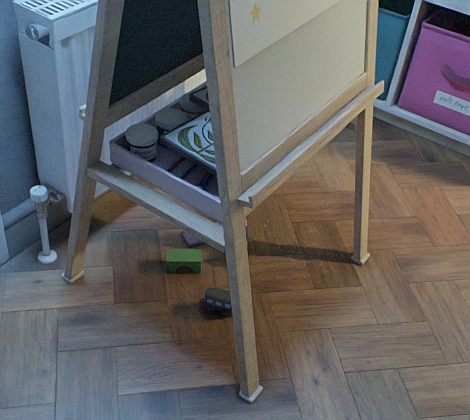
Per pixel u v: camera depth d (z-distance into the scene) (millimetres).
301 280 1546
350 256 1623
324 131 1180
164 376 1316
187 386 1304
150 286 1490
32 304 1423
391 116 2080
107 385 1290
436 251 1666
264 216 1706
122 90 1160
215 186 1195
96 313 1419
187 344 1379
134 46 1105
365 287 1549
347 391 1330
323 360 1381
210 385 1310
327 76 1204
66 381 1289
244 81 985
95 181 1273
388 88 2043
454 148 2011
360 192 1491
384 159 1946
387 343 1431
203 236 1112
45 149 1380
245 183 1054
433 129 1989
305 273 1565
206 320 1431
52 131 1331
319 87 1190
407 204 1797
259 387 1303
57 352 1339
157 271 1526
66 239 1578
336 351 1402
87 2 1222
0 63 1269
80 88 1305
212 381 1317
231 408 1276
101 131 1174
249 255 1593
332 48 1190
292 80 1102
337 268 1587
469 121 1930
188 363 1344
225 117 958
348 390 1332
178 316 1432
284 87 1087
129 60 1119
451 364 1406
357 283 1556
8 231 1474
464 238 1713
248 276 1147
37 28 1194
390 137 2036
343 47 1225
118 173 1210
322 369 1363
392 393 1337
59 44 1202
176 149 1154
